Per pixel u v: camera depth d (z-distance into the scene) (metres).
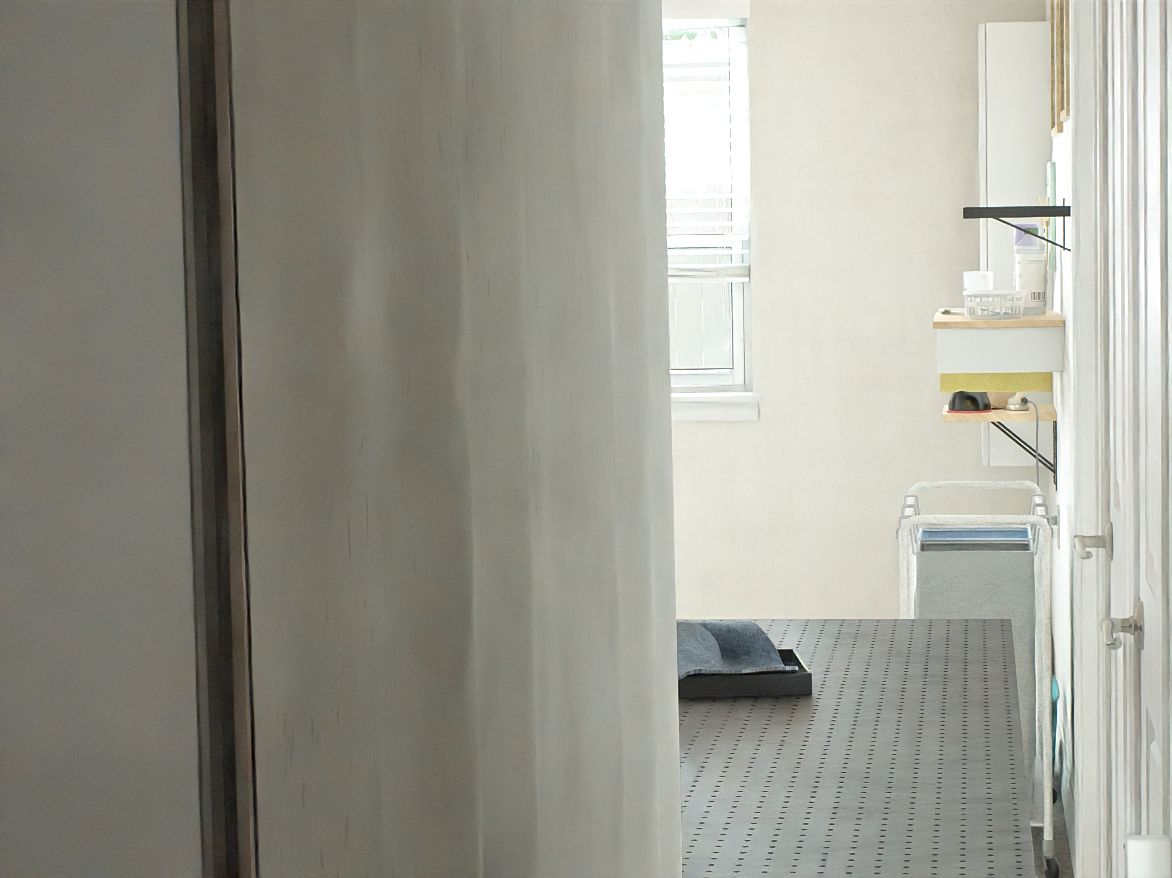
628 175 1.524
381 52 0.869
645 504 1.563
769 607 8.847
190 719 0.668
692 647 3.523
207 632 0.679
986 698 3.414
